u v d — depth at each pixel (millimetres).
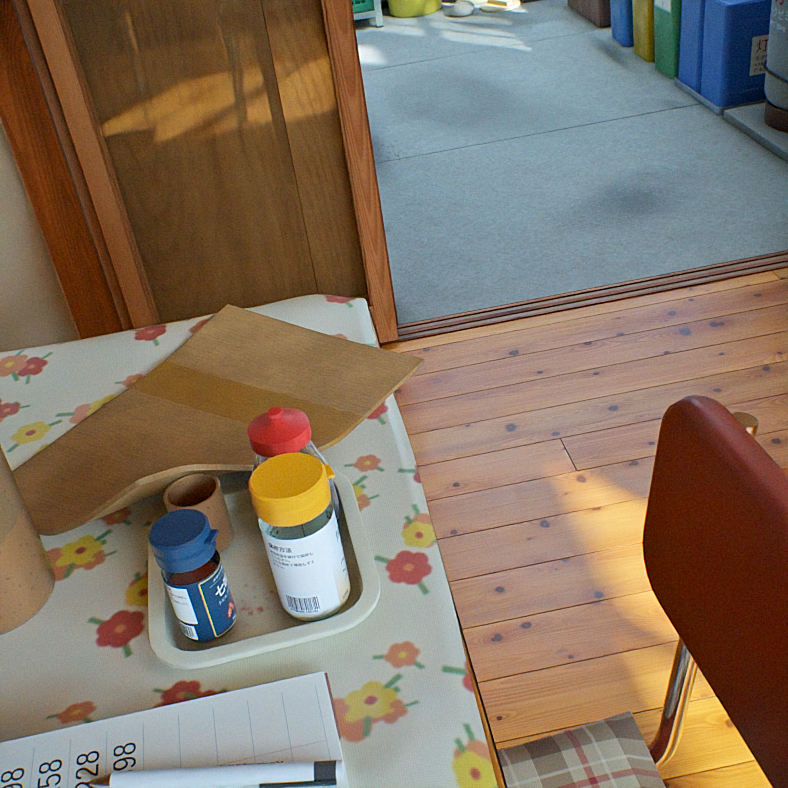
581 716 1378
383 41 4558
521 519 1729
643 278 2394
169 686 601
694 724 1345
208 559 590
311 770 518
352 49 1917
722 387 1978
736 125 3109
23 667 634
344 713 566
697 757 1303
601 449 1863
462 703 563
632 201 2764
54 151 2012
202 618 607
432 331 2309
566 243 2601
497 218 2787
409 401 2080
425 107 3688
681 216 2645
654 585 696
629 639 1479
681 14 3434
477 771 524
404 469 752
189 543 576
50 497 772
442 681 578
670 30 3492
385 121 3614
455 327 2311
